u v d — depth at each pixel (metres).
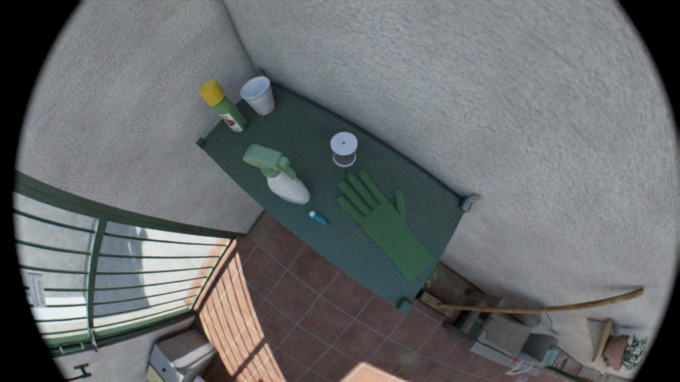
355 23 0.224
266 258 1.267
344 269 0.427
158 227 0.548
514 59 0.128
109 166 0.235
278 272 1.246
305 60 0.379
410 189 0.473
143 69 0.202
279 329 1.143
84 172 0.149
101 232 0.262
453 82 0.227
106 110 0.159
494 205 0.392
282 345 1.111
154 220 0.505
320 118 0.520
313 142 0.501
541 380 0.809
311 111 0.526
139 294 1.097
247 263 1.254
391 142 0.488
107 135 0.194
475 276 1.000
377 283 0.420
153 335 0.611
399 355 1.100
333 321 1.171
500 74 0.161
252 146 0.237
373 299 1.211
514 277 0.605
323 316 1.179
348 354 1.106
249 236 1.301
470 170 0.366
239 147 0.499
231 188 0.878
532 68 0.117
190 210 0.674
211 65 0.390
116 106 0.184
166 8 0.133
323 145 0.499
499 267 0.645
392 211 0.448
